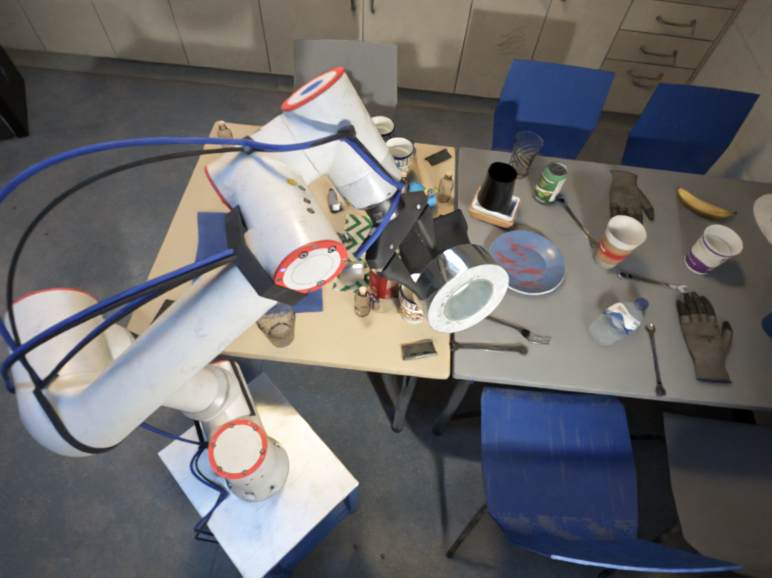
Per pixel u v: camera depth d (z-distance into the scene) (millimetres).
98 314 441
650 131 1690
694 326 1128
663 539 1263
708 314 1149
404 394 1343
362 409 1739
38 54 2585
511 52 2268
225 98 2598
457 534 1541
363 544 1510
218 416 956
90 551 1454
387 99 1727
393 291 1121
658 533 1574
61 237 2058
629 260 1248
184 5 2216
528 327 1126
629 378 1072
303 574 1458
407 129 2548
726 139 1687
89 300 670
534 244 1243
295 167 500
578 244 1266
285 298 485
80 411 539
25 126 2347
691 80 2296
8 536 1461
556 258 1218
